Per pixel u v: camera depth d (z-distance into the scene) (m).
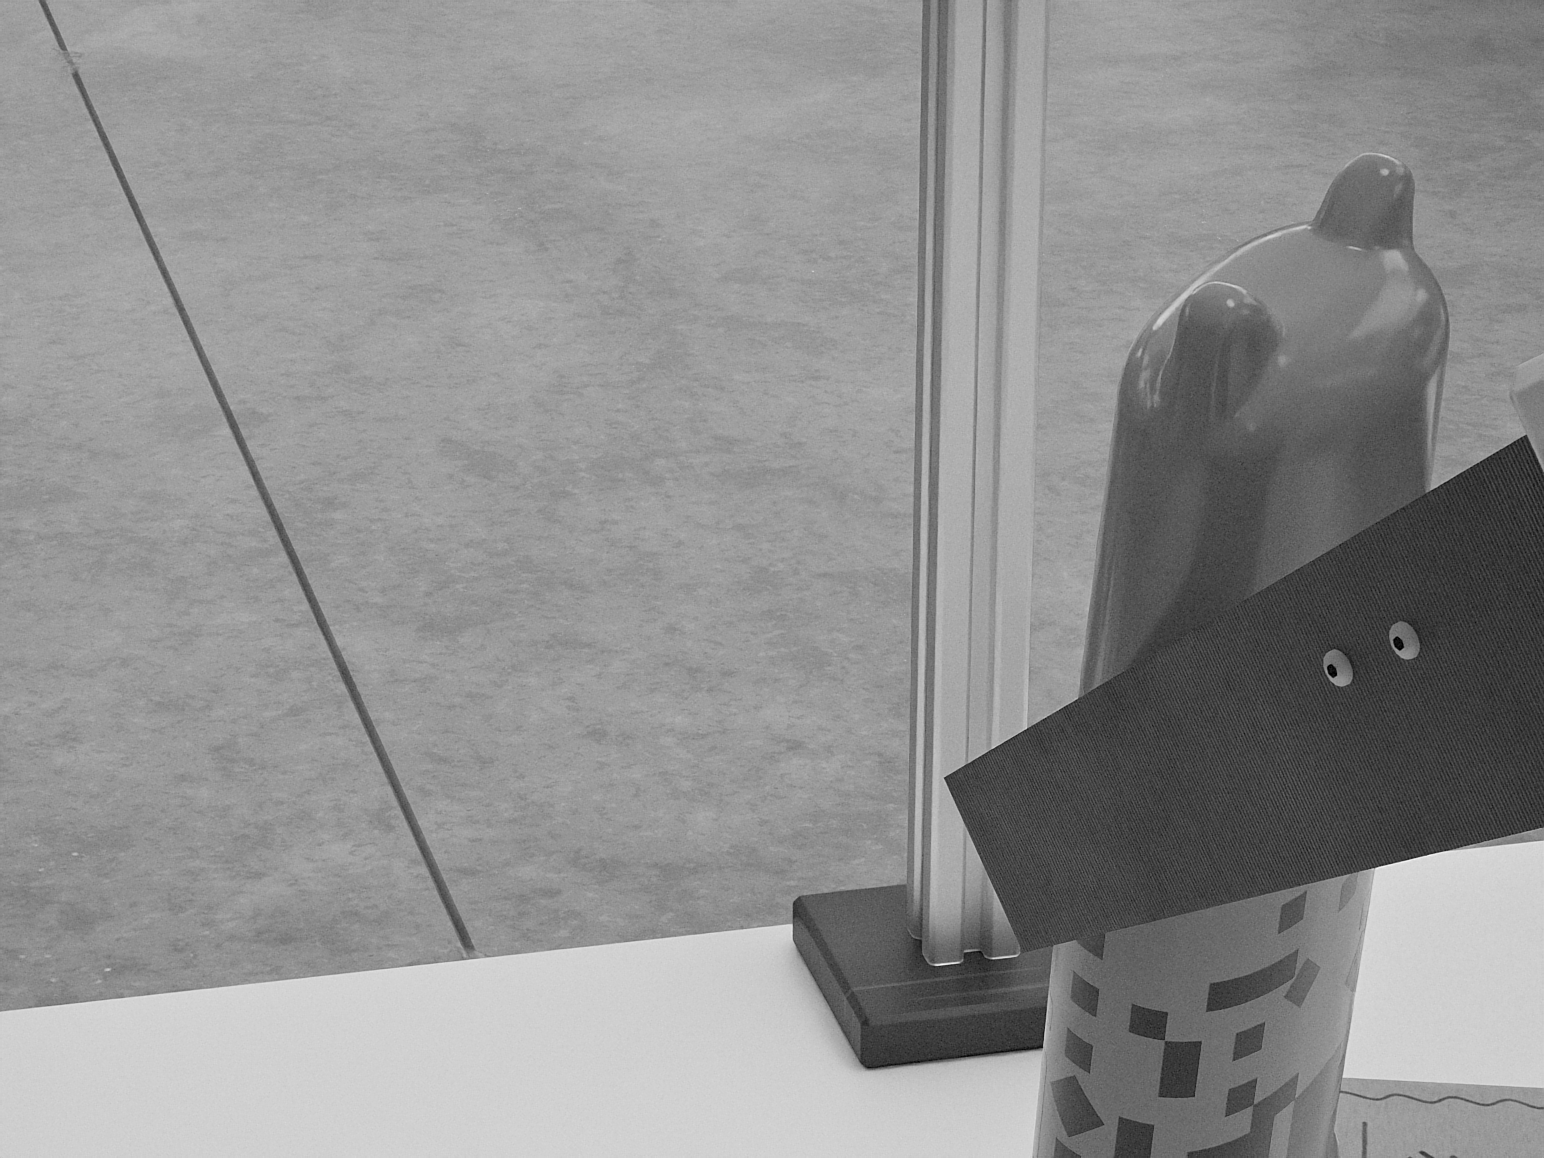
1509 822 0.299
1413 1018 0.900
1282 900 0.361
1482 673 0.296
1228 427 0.331
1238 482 0.332
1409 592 0.299
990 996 0.884
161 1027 0.900
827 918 0.917
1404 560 0.298
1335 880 0.367
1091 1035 0.370
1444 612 0.297
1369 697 0.307
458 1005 0.908
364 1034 0.896
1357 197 0.344
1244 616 0.316
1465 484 0.290
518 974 0.920
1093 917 0.349
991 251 0.836
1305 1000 0.372
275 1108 0.868
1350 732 0.311
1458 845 0.305
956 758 0.877
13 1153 0.853
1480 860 0.967
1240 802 0.325
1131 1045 0.368
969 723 0.879
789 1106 0.868
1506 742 0.296
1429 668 0.300
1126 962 0.363
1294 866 0.323
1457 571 0.294
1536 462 0.283
